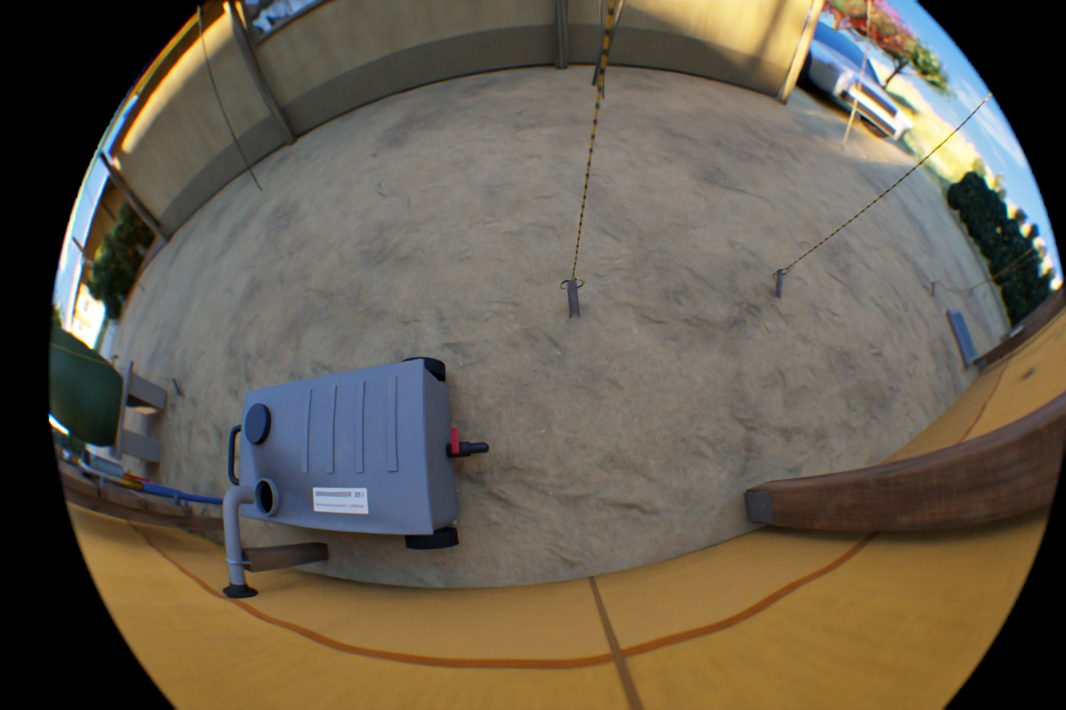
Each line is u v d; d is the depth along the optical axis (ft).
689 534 2.131
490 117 4.228
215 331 2.863
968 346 2.635
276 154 4.909
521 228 3.170
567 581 1.984
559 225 3.184
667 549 2.092
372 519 1.589
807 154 4.342
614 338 2.707
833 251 3.233
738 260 3.048
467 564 2.051
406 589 1.860
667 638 0.913
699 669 0.640
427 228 3.225
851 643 0.380
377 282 2.964
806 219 3.439
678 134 4.051
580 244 3.087
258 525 2.008
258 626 0.676
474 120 4.207
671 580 1.607
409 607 1.501
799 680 0.379
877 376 2.548
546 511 2.211
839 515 1.154
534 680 0.752
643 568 1.976
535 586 1.943
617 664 0.814
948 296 3.231
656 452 2.361
